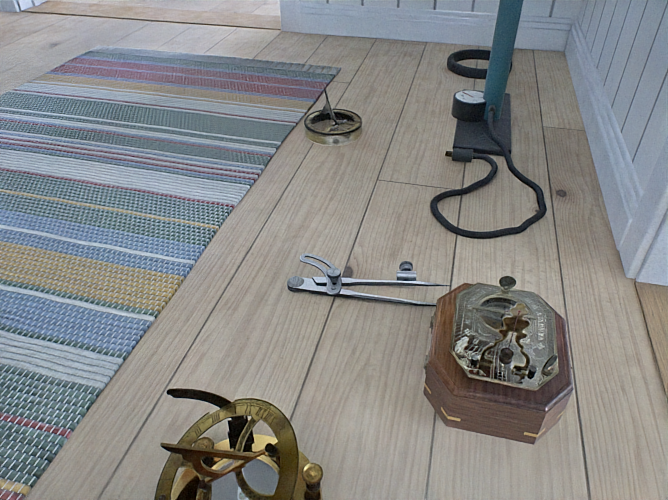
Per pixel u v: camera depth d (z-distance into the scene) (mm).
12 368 555
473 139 938
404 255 707
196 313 624
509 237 737
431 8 1367
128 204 796
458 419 493
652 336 587
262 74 1213
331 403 526
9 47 1389
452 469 471
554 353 488
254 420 422
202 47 1382
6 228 750
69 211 782
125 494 455
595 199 810
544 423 473
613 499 449
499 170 880
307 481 425
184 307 632
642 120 730
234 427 468
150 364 565
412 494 454
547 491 455
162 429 504
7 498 447
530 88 1155
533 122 1022
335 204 803
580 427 503
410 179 859
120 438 497
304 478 427
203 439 456
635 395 531
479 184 832
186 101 1095
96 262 690
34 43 1414
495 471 469
